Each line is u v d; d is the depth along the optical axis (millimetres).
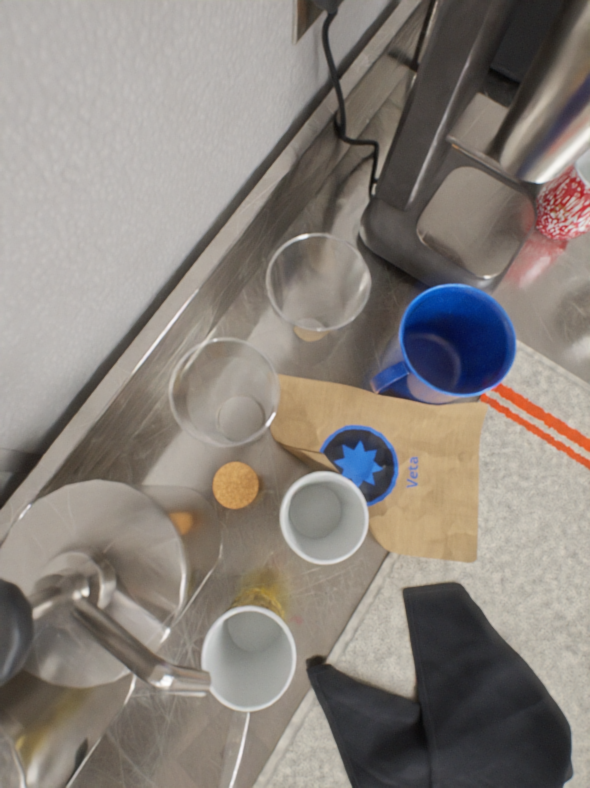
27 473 396
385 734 405
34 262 263
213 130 343
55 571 233
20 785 235
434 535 445
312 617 431
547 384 482
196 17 263
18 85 196
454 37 303
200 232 419
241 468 413
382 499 455
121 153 273
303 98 445
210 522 396
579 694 418
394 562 440
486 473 460
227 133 362
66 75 213
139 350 382
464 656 413
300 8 343
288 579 438
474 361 458
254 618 424
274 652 401
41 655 246
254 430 469
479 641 415
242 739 401
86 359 373
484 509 453
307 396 476
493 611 432
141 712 411
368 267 512
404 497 455
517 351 489
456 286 398
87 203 272
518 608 433
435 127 370
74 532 256
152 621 251
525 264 517
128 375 377
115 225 307
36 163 226
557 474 462
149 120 278
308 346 490
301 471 461
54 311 303
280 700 415
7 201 224
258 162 440
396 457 465
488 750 384
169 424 469
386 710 400
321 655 424
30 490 355
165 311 390
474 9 282
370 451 465
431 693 408
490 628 418
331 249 516
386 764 394
